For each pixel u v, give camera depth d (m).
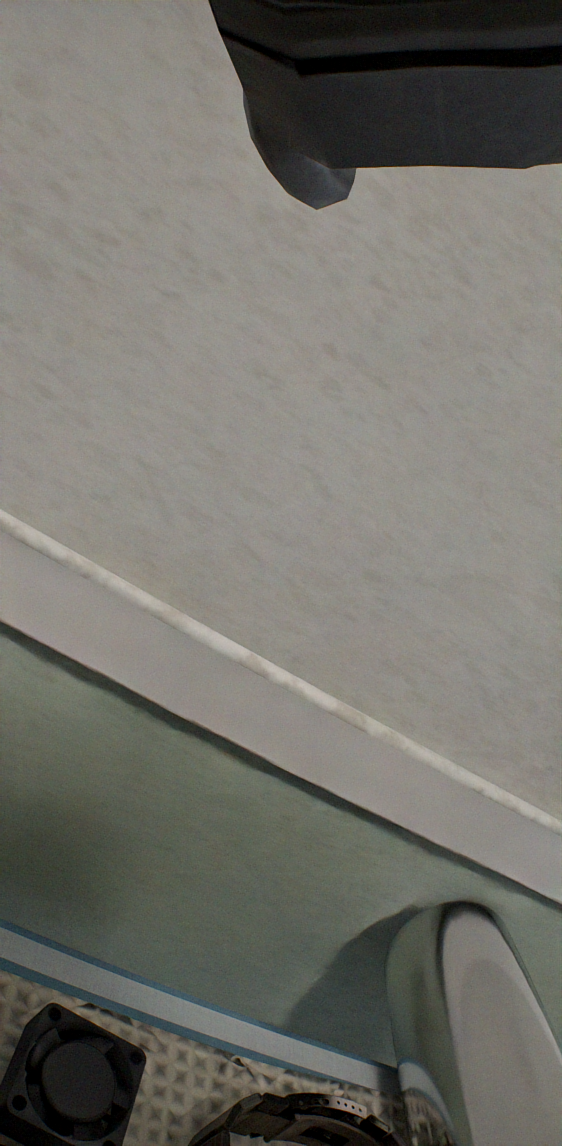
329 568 0.246
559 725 0.279
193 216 0.193
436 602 0.252
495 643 0.260
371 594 0.251
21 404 0.219
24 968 0.242
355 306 0.205
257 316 0.206
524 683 0.269
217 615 0.256
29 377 0.215
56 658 0.265
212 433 0.223
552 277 0.199
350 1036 0.394
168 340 0.210
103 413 0.221
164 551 0.244
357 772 0.282
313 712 0.267
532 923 0.341
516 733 0.281
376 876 0.323
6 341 0.210
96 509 0.236
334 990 0.370
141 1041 0.245
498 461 0.227
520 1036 0.262
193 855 0.317
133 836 0.312
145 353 0.212
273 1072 0.264
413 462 0.227
